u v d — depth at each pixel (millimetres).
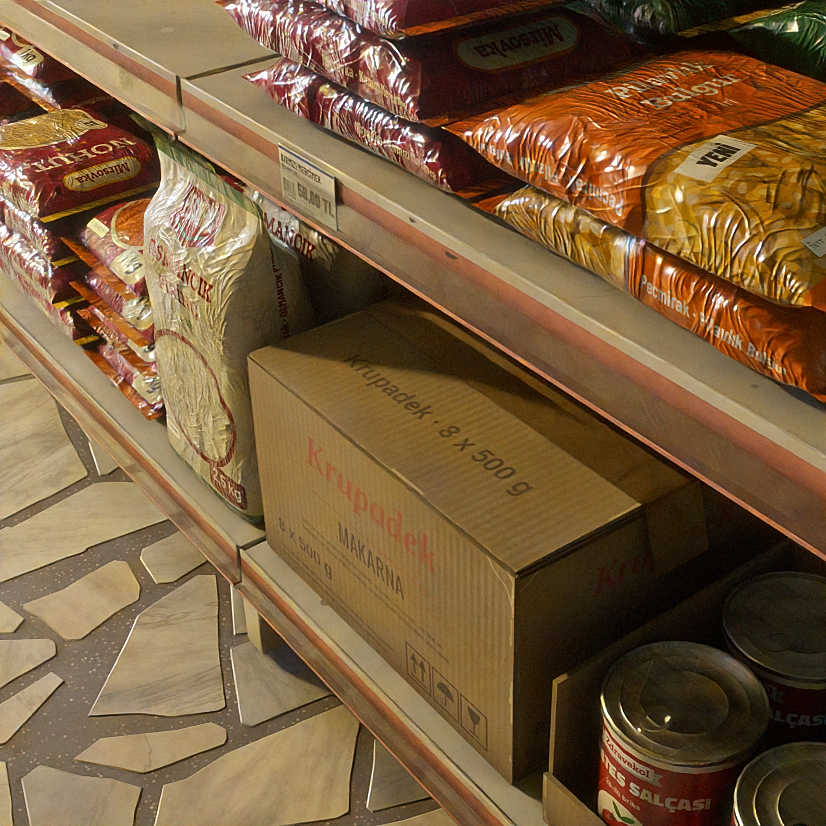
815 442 550
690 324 600
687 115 606
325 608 1067
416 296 1083
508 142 631
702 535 891
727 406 573
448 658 923
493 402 958
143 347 1258
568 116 616
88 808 1063
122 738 1121
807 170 557
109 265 1237
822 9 713
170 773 1090
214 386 1100
